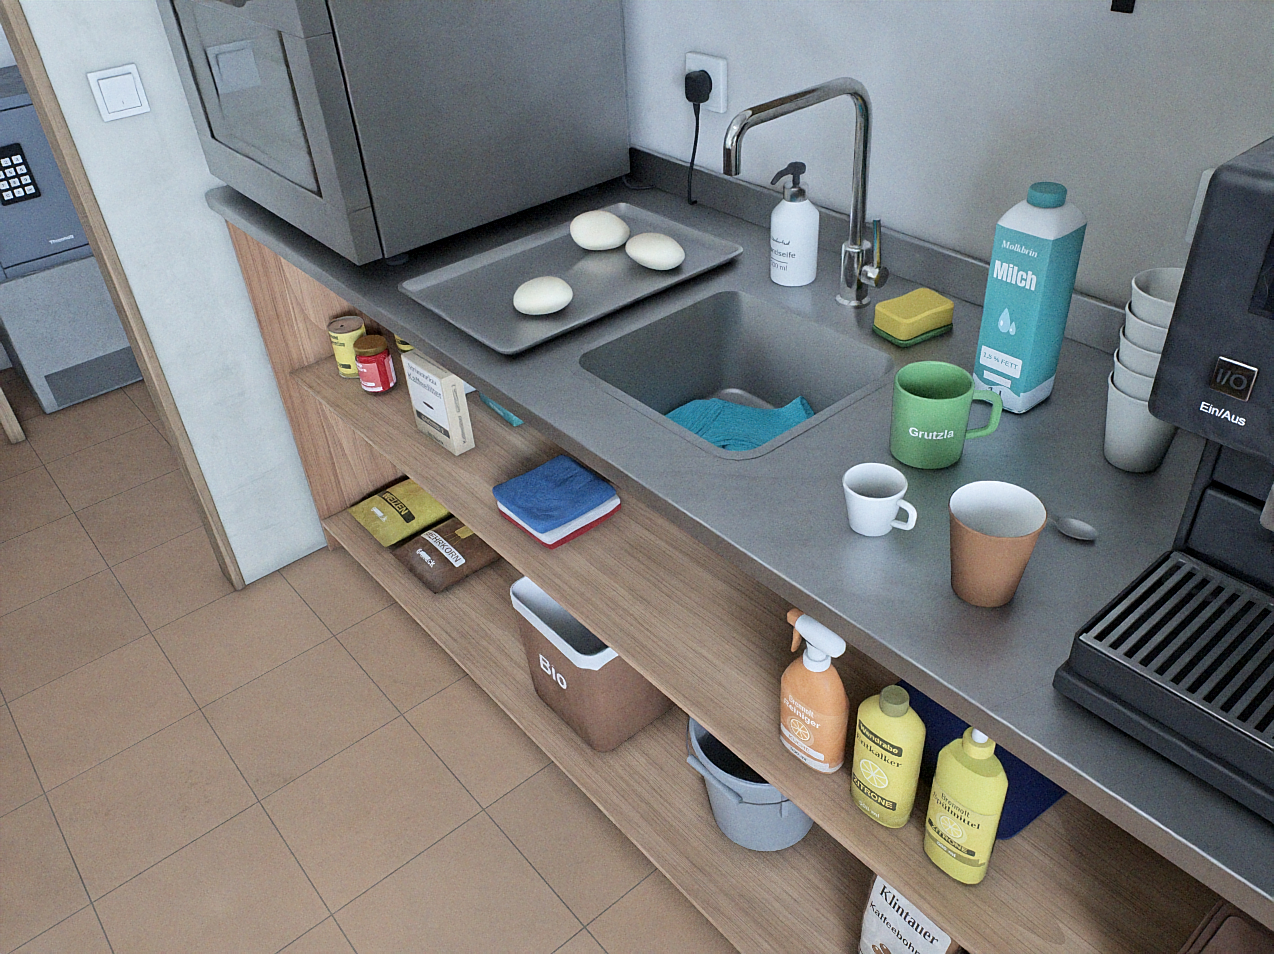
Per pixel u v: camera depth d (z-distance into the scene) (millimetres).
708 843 1639
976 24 1219
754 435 1406
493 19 1487
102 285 3001
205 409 2120
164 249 1932
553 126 1632
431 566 2179
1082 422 1133
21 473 2806
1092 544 968
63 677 2161
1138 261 1187
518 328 1389
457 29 1457
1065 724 799
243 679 2125
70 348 3017
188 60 1725
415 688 2075
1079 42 1133
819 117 1465
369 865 1751
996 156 1272
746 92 1555
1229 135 1055
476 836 1785
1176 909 1097
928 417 1037
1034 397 1148
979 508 920
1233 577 830
